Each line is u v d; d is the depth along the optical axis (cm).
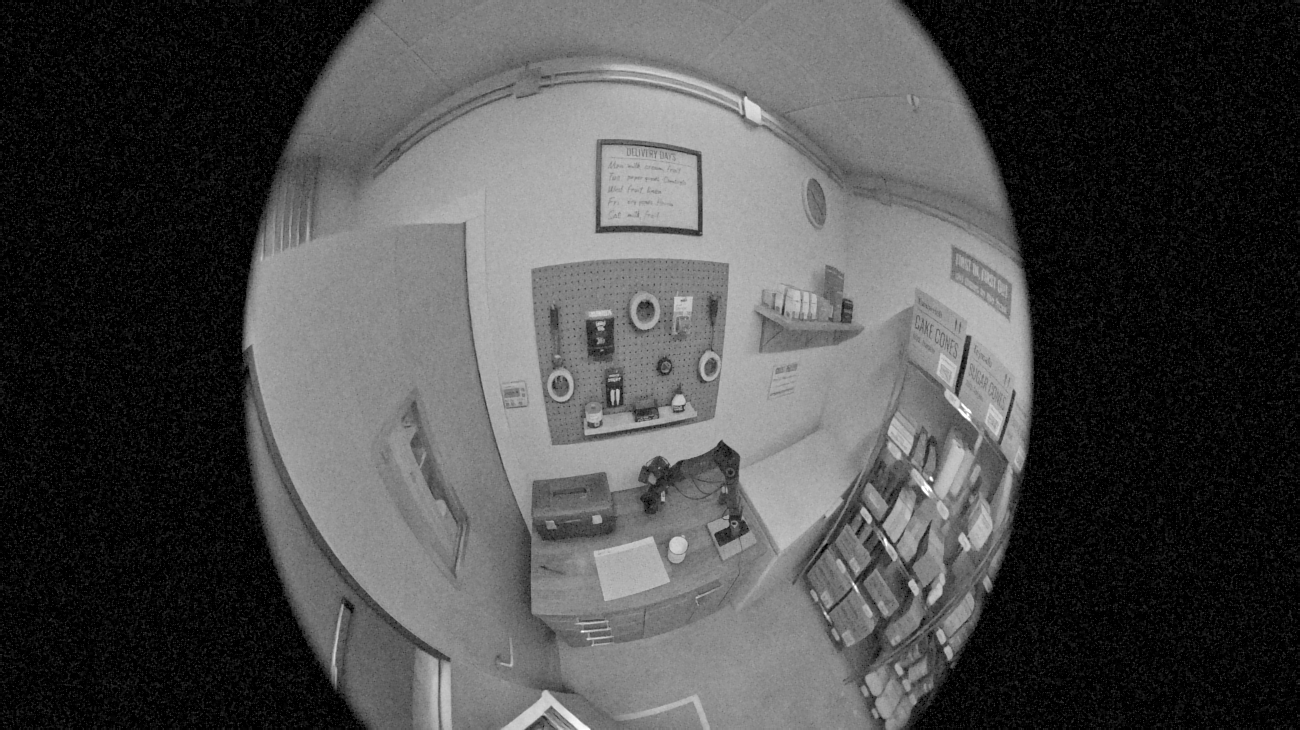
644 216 89.6
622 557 97.1
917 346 46.2
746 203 96.0
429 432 46.9
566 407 106.3
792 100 58.1
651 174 83.8
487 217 73.1
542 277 86.1
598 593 81.2
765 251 106.7
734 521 94.7
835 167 94.7
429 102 32.4
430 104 34.1
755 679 71.5
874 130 30.9
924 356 41.2
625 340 102.8
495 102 52.5
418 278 41.9
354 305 15.9
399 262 31.2
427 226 42.1
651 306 99.5
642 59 59.9
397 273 31.1
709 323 109.5
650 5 26.6
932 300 31.4
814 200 99.6
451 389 64.7
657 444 128.7
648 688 83.1
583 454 119.9
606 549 100.4
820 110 51.3
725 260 103.8
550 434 108.8
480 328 85.7
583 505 100.8
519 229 79.3
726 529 103.8
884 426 76.7
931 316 33.6
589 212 84.5
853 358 132.5
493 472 94.9
